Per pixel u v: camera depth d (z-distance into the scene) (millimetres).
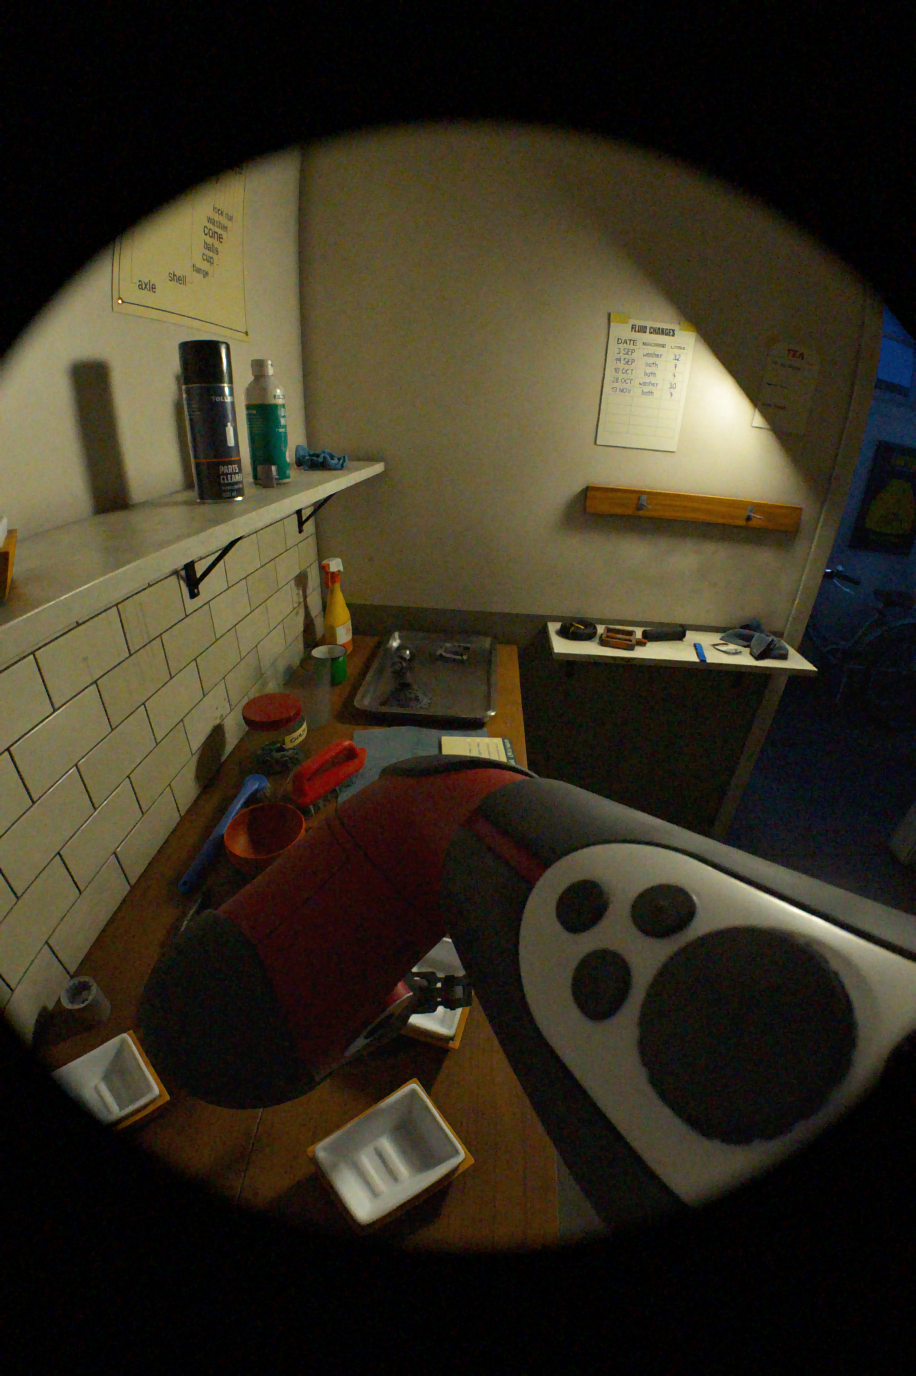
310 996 195
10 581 316
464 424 1230
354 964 202
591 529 1340
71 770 553
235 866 728
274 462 787
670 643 1368
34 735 494
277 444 778
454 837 162
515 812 149
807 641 3358
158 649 718
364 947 204
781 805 2244
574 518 1328
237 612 961
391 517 1351
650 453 1238
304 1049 194
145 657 688
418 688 1232
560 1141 86
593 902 101
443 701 1181
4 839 451
